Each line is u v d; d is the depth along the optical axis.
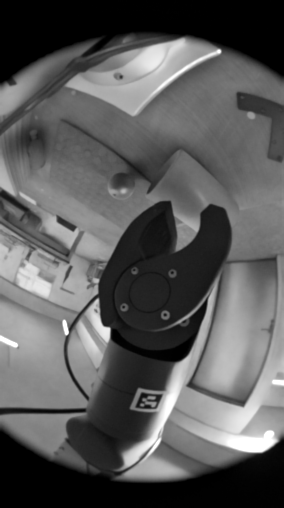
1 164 0.105
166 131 0.121
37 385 0.855
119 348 0.064
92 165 0.203
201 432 0.412
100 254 3.888
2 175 0.139
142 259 0.086
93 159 0.188
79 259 5.424
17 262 3.569
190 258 0.071
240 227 1.130
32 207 2.110
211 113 0.075
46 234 3.899
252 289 1.382
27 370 1.022
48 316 4.179
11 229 0.821
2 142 0.060
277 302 1.007
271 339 0.859
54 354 2.082
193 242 0.077
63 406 0.739
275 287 1.120
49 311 4.253
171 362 0.056
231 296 1.588
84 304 5.338
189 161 0.117
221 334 1.417
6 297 3.019
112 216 0.364
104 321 0.065
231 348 1.200
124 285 0.075
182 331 0.063
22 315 2.831
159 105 0.084
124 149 0.164
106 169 0.208
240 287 1.539
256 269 1.444
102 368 0.062
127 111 0.090
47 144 0.149
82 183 0.257
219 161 0.137
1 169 0.119
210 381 1.093
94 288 5.522
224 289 1.724
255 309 1.228
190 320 0.065
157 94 0.068
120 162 0.188
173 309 0.059
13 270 3.416
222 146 0.113
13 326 1.938
